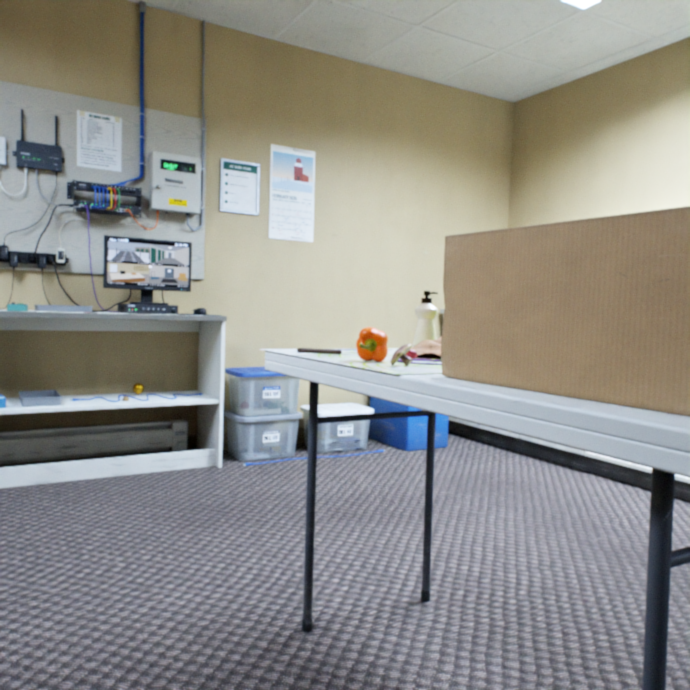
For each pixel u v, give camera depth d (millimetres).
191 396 3394
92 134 3272
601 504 2891
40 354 3227
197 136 3544
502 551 2277
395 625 1719
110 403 3080
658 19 3388
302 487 3002
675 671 1551
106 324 3357
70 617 1716
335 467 3400
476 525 2545
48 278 3225
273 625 1699
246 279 3755
